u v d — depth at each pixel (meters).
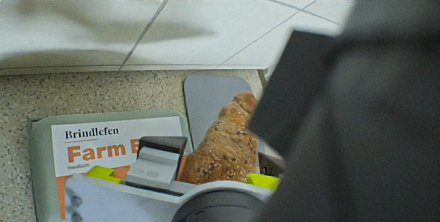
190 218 0.090
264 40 0.316
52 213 0.153
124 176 0.192
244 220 0.084
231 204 0.093
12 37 0.159
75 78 0.254
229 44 0.299
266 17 0.250
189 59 0.313
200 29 0.240
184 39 0.252
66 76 0.248
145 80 0.307
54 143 0.167
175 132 0.233
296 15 0.262
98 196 0.106
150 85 0.309
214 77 0.376
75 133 0.178
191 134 0.320
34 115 0.219
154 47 0.251
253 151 0.194
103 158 0.186
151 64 0.295
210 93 0.361
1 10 0.129
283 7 0.237
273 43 0.336
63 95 0.241
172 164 0.132
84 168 0.175
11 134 0.201
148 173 0.119
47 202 0.154
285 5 0.233
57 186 0.160
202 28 0.239
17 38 0.163
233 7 0.214
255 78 0.446
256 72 0.453
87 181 0.105
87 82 0.261
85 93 0.256
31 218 0.192
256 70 0.455
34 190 0.172
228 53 0.330
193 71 0.360
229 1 0.202
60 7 0.149
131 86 0.292
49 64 0.218
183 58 0.304
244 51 0.339
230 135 0.194
